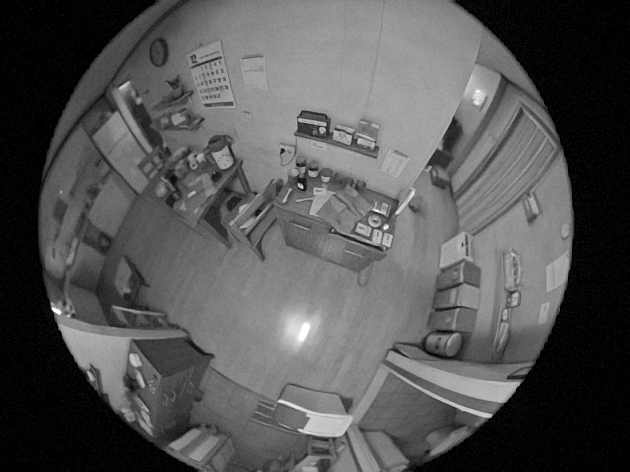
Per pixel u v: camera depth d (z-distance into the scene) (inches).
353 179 42.83
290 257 68.78
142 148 76.96
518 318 13.45
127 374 13.71
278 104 32.72
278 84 27.85
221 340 52.23
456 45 6.33
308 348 52.21
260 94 31.29
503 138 31.97
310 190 44.72
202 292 61.11
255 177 64.18
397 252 68.68
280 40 18.10
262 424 32.78
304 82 25.97
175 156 58.52
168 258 67.44
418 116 22.43
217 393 39.44
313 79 24.81
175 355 32.11
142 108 58.35
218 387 41.19
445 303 47.62
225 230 74.49
